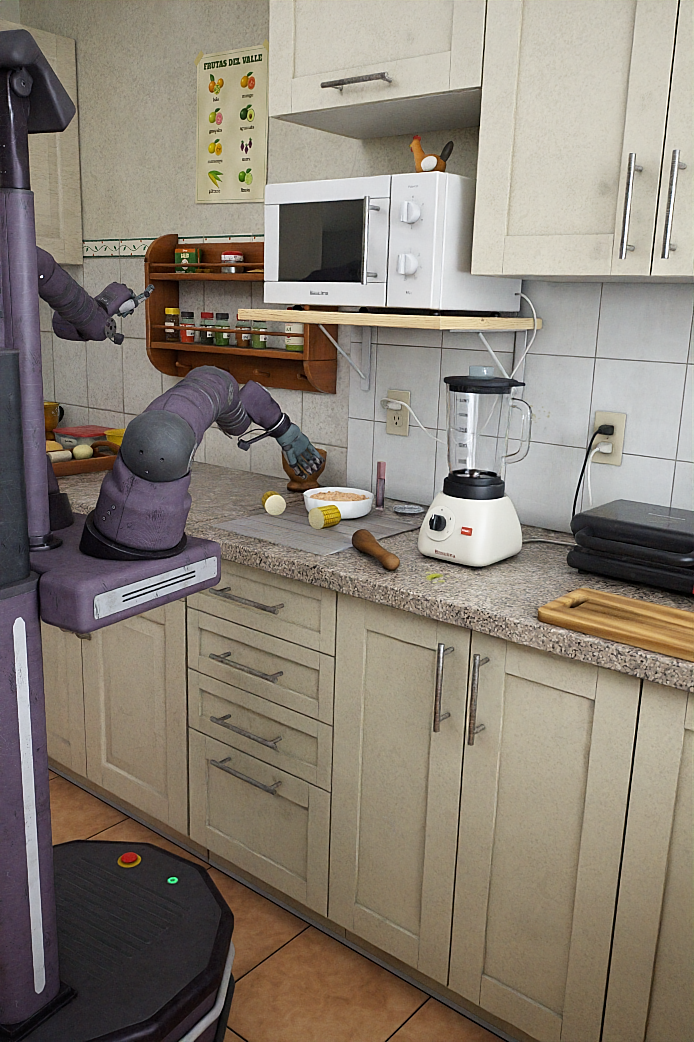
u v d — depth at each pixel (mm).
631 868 1463
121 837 2392
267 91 2427
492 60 1656
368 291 1849
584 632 1427
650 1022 1496
